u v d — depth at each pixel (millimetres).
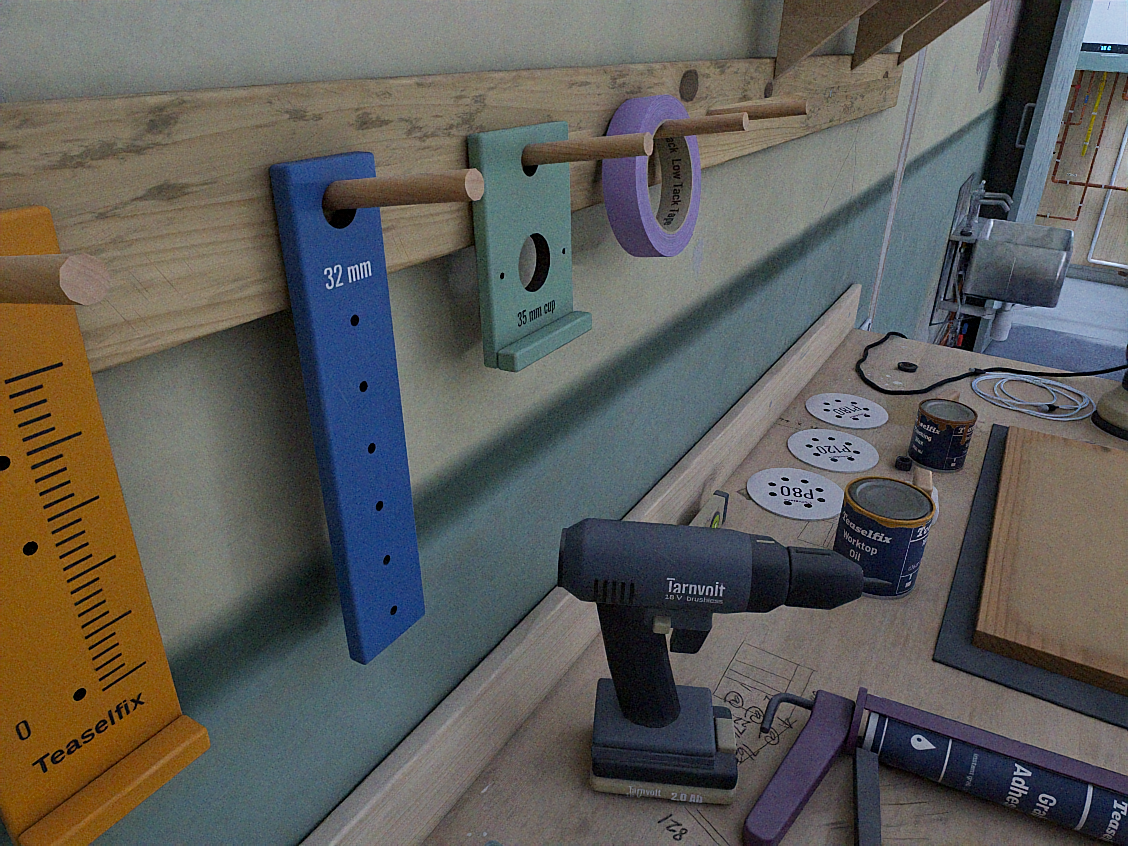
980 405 1293
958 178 2899
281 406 384
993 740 606
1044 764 587
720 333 938
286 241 328
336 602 456
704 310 870
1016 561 869
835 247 1366
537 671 677
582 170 533
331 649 462
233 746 412
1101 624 776
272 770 443
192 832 401
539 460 626
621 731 602
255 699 418
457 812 602
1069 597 813
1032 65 4010
